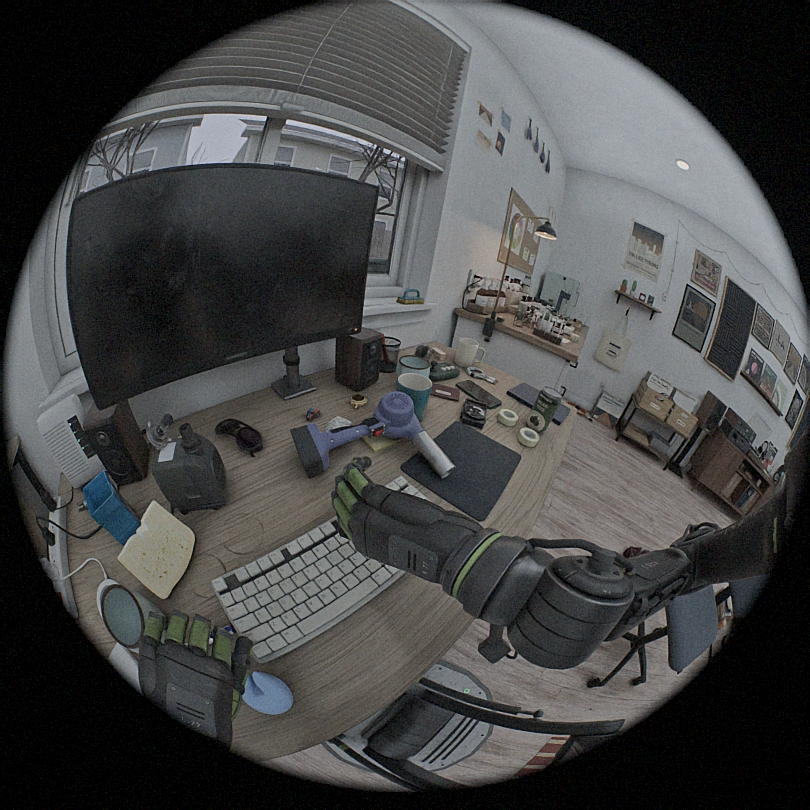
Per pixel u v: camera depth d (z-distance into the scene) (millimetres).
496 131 703
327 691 116
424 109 467
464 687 318
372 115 412
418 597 256
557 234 2026
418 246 923
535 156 1045
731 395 1022
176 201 148
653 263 1415
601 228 1667
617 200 1386
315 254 360
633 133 472
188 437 250
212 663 53
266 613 175
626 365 1985
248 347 349
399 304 861
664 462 1692
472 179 803
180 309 233
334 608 207
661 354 1657
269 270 315
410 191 792
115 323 154
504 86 500
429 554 144
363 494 182
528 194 1213
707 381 1274
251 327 338
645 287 1581
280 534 299
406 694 284
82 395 193
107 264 109
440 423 609
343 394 652
